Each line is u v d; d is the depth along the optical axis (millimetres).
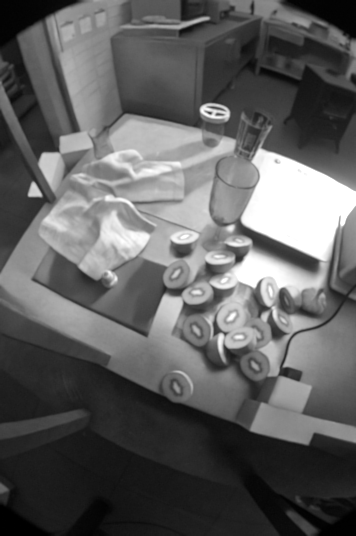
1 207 1723
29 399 1221
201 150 688
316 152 1982
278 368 480
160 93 1661
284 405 364
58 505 951
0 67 1760
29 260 561
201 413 508
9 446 197
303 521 205
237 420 425
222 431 492
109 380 531
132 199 607
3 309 162
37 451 1096
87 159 681
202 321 472
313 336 503
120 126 739
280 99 2328
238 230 593
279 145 1979
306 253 521
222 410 451
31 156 469
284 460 457
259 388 466
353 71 2067
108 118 1855
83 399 512
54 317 512
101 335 502
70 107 1388
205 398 460
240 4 1862
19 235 1620
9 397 1211
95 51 1227
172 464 461
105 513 892
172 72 1446
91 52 1203
